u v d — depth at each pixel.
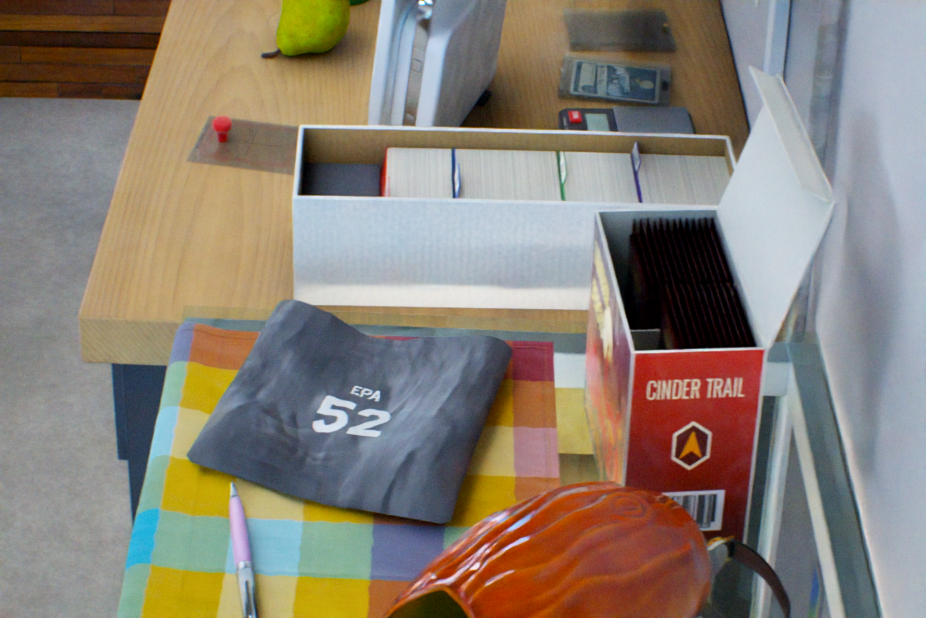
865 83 1.259
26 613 2.579
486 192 1.481
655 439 1.151
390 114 1.607
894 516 1.150
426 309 1.478
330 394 1.282
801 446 1.327
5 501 2.758
